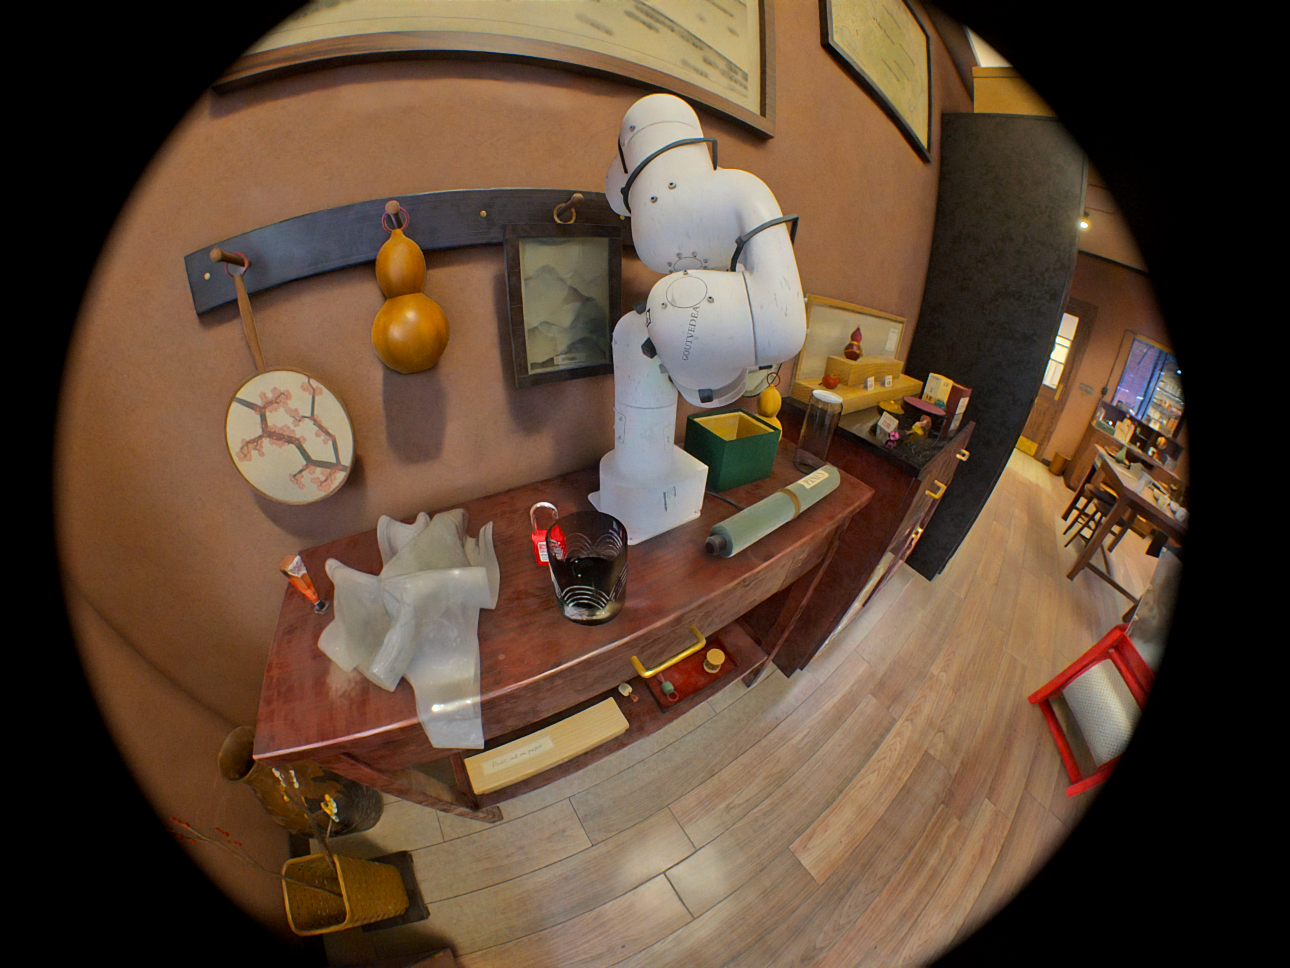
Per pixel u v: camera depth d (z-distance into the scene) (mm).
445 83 218
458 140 270
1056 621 883
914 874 374
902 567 1380
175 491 252
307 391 296
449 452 481
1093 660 447
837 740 781
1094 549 906
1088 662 458
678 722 899
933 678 876
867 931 293
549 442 561
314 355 316
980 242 703
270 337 272
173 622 290
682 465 475
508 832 604
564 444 578
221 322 224
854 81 400
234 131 120
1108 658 397
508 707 333
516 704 337
